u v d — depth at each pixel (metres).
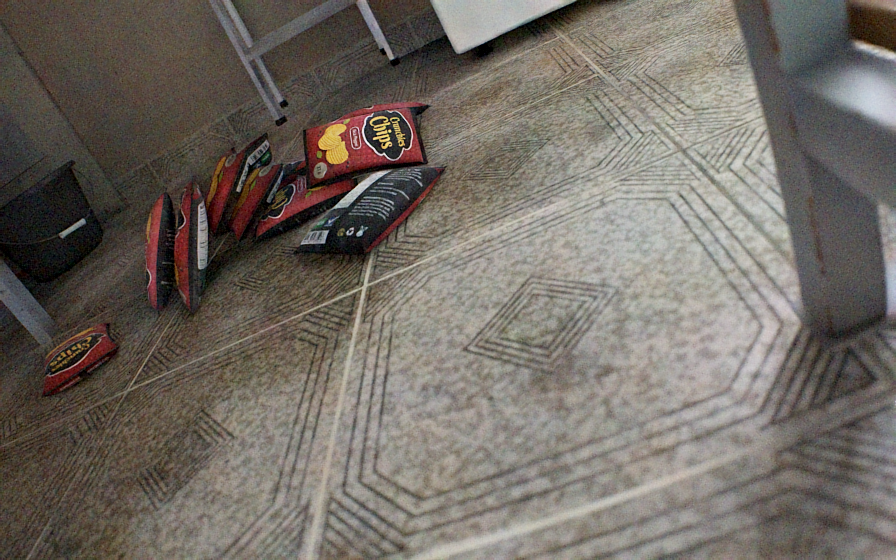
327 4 1.642
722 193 0.462
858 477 0.236
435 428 0.391
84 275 1.393
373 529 0.341
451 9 1.142
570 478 0.311
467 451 0.361
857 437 0.251
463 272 0.544
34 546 0.485
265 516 0.390
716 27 0.788
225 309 0.740
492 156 0.751
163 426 0.561
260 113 1.891
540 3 1.140
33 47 1.751
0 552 0.501
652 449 0.302
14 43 1.727
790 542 0.229
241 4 1.729
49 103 1.808
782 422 0.278
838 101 0.195
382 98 1.390
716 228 0.428
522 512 0.307
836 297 0.283
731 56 0.680
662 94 0.676
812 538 0.226
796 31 0.221
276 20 1.758
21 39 1.736
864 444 0.247
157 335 0.781
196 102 1.871
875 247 0.270
